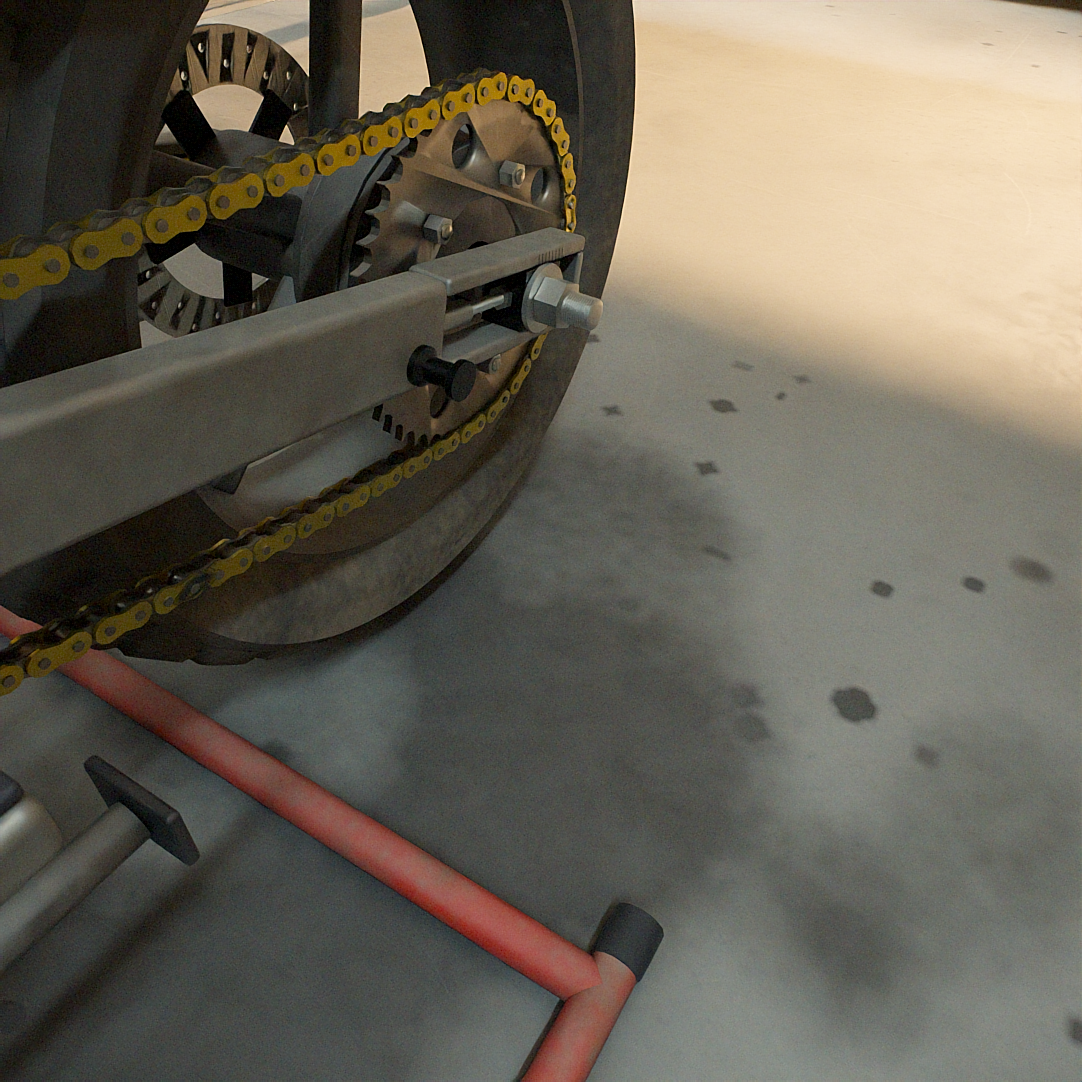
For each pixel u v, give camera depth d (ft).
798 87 6.388
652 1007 1.850
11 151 1.076
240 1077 1.734
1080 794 2.248
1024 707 2.441
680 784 2.235
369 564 2.184
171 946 1.911
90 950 1.899
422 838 2.108
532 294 1.733
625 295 4.069
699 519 2.965
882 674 2.510
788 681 2.482
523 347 2.151
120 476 1.056
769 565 2.815
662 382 3.557
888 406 3.482
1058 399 3.554
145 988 1.847
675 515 2.976
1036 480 3.171
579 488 3.062
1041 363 3.749
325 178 1.670
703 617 2.646
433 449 1.947
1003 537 2.945
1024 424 3.421
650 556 2.829
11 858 0.599
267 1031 1.795
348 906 1.985
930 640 2.608
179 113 1.877
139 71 1.159
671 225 4.631
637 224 4.627
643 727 2.356
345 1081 1.735
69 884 0.980
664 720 2.374
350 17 1.746
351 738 2.304
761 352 3.745
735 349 3.756
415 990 1.861
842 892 2.043
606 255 2.588
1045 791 2.252
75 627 1.313
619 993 1.780
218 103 5.775
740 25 7.585
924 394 3.551
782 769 2.275
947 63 6.943
